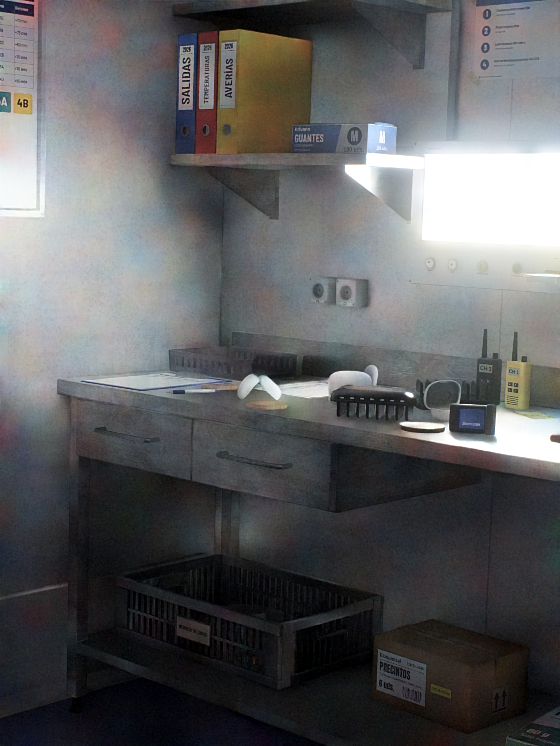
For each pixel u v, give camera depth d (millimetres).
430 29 3601
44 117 3634
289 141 3801
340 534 3924
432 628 3397
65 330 3770
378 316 3780
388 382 3729
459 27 3539
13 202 3598
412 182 3561
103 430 3499
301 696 3357
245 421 3199
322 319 3918
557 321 3400
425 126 3632
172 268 4032
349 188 3820
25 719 3698
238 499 4122
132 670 3573
